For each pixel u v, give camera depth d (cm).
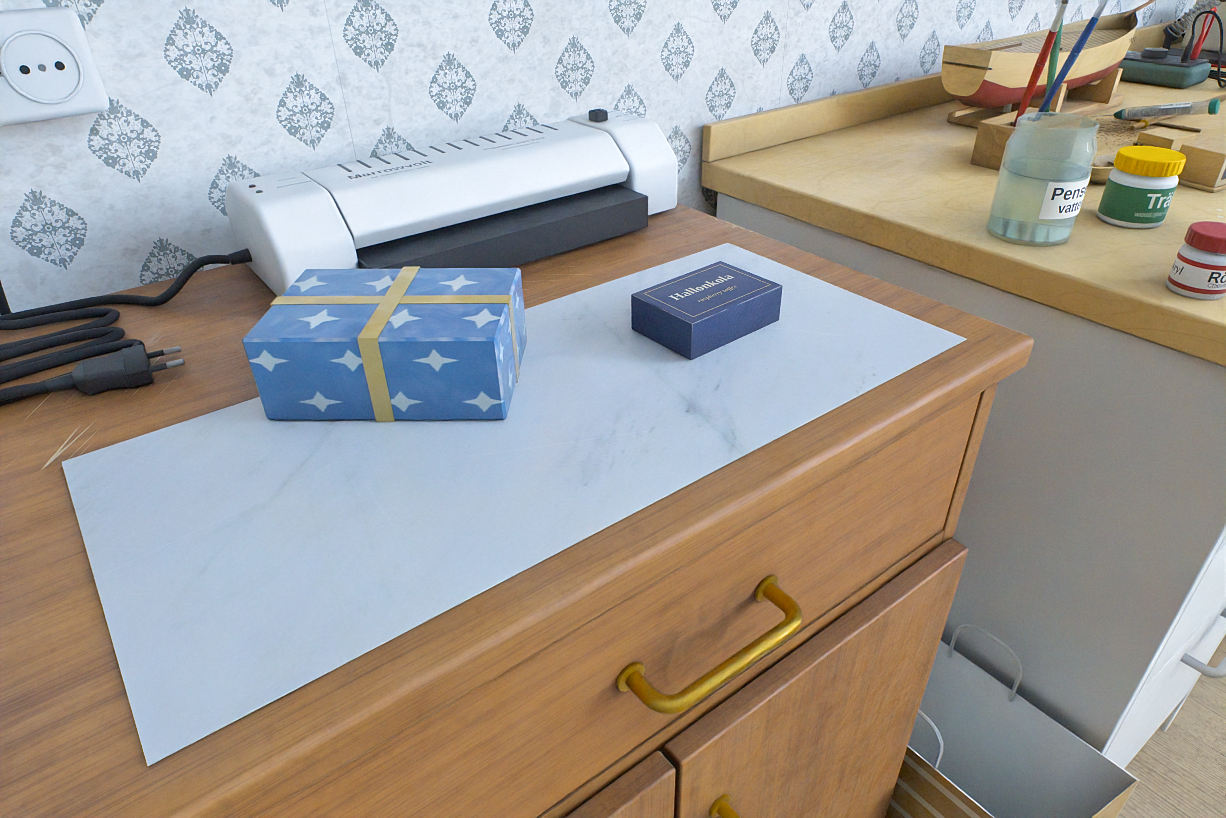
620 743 41.4
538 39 71.5
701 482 37.4
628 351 47.9
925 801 74.8
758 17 86.0
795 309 52.3
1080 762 75.2
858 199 76.9
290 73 60.4
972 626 79.7
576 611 31.9
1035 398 67.3
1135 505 63.6
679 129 86.1
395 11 63.1
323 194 52.8
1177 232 68.1
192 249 61.6
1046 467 68.8
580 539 34.0
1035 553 72.7
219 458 39.5
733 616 42.9
